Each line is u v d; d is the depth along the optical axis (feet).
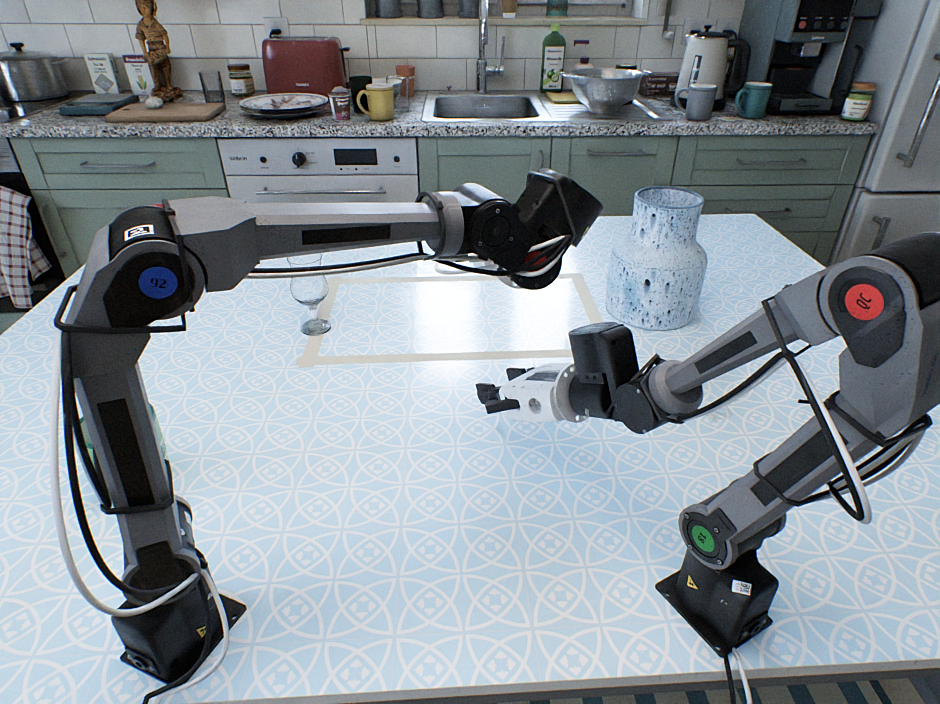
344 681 1.890
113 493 1.595
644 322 3.709
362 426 2.943
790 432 2.918
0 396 3.138
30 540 2.351
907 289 1.170
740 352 1.632
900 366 1.234
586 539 2.364
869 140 6.071
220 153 5.923
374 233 1.589
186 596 1.843
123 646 1.985
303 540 2.354
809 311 1.357
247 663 1.938
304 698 1.861
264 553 2.302
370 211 1.594
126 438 1.525
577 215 1.857
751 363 3.429
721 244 4.919
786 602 2.133
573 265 4.558
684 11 7.110
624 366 2.146
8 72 6.464
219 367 3.373
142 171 6.009
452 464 2.719
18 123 5.784
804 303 1.362
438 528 2.407
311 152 5.943
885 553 2.315
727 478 2.651
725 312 3.940
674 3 7.038
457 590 2.168
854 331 1.277
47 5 6.860
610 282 3.811
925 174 6.048
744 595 1.865
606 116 6.214
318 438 2.866
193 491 2.573
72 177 5.996
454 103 7.189
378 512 2.477
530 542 2.350
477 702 2.000
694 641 2.007
